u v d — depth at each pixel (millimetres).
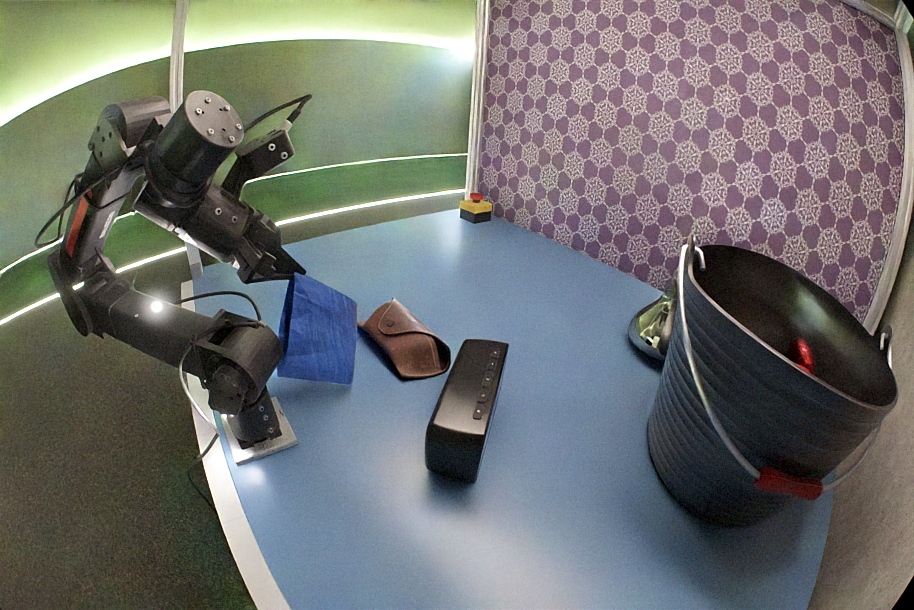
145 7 2441
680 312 273
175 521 900
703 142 563
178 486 1044
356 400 440
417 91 7335
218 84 4712
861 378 197
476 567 260
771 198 475
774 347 371
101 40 2364
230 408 299
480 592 237
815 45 245
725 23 397
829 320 283
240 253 291
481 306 655
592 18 639
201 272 695
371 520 298
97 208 216
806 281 321
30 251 3084
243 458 327
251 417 326
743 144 490
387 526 294
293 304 360
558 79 791
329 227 3670
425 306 645
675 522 278
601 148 772
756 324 390
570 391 471
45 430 931
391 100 7076
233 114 226
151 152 189
